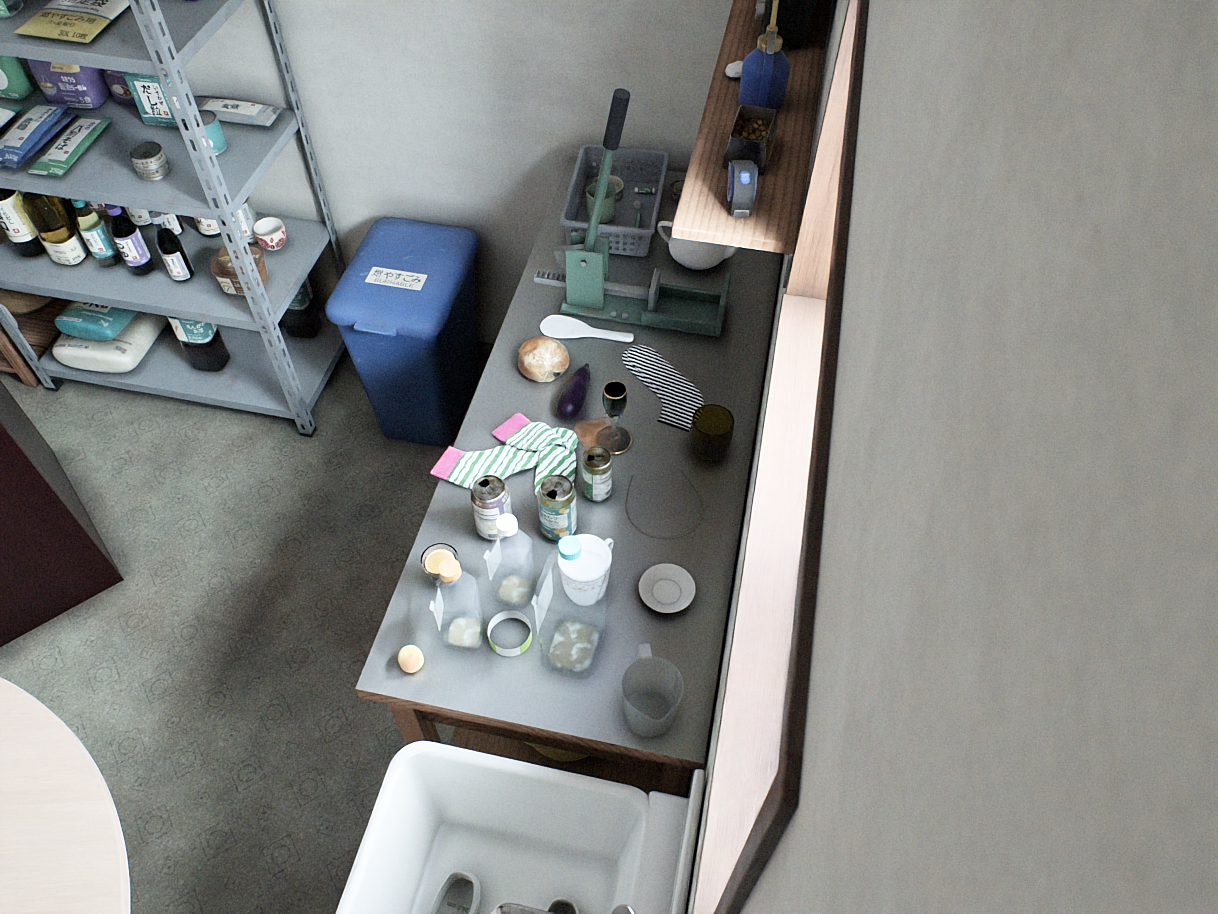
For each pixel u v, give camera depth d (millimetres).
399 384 2556
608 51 2109
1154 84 152
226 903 2010
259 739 2231
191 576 2502
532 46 2139
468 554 1615
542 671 1483
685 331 1948
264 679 2324
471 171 2451
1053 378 175
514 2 2066
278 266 2576
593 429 1788
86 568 2384
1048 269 189
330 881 2039
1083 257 170
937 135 350
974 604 199
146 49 1896
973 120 289
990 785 170
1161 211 140
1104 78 176
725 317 1979
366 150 2470
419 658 1464
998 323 220
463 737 2010
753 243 1369
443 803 1565
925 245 334
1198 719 106
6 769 1564
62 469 2693
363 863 1343
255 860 2064
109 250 2525
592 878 1564
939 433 260
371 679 1473
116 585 2484
